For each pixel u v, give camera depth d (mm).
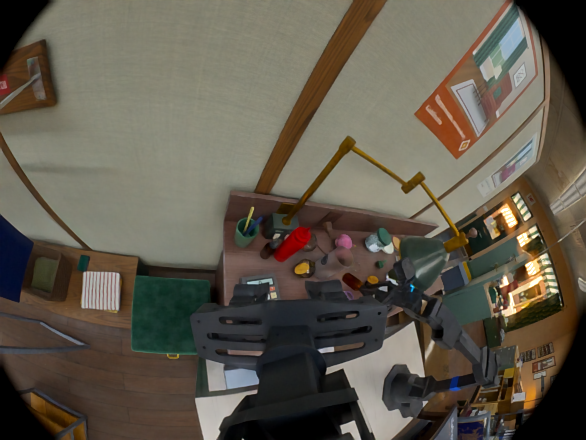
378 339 114
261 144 419
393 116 372
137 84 228
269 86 298
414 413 373
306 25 202
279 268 615
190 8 148
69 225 518
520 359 1191
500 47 128
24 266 187
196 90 277
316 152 462
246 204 563
